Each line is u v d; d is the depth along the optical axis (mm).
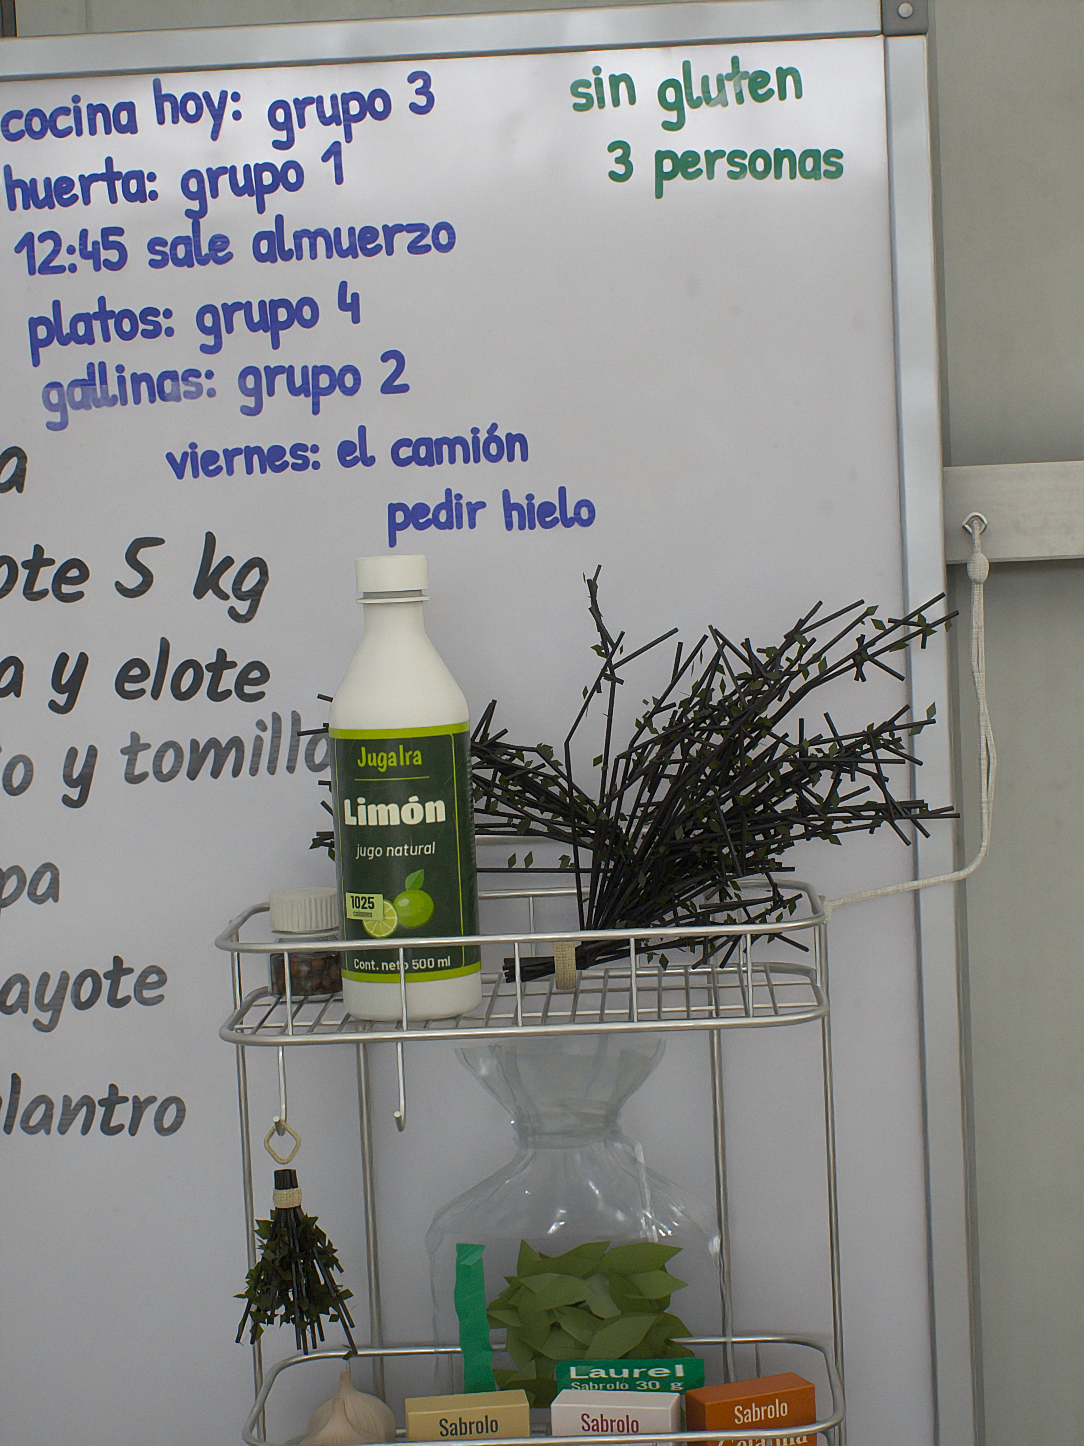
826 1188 1517
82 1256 1534
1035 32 1530
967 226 1539
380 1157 1524
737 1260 1522
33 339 1497
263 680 1506
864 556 1491
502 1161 1522
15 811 1517
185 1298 1534
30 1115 1529
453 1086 1520
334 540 1500
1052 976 1569
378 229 1487
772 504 1491
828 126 1475
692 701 1433
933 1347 1519
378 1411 1461
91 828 1516
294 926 1425
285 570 1502
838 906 1436
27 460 1502
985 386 1545
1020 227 1538
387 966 1352
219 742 1510
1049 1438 1589
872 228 1478
